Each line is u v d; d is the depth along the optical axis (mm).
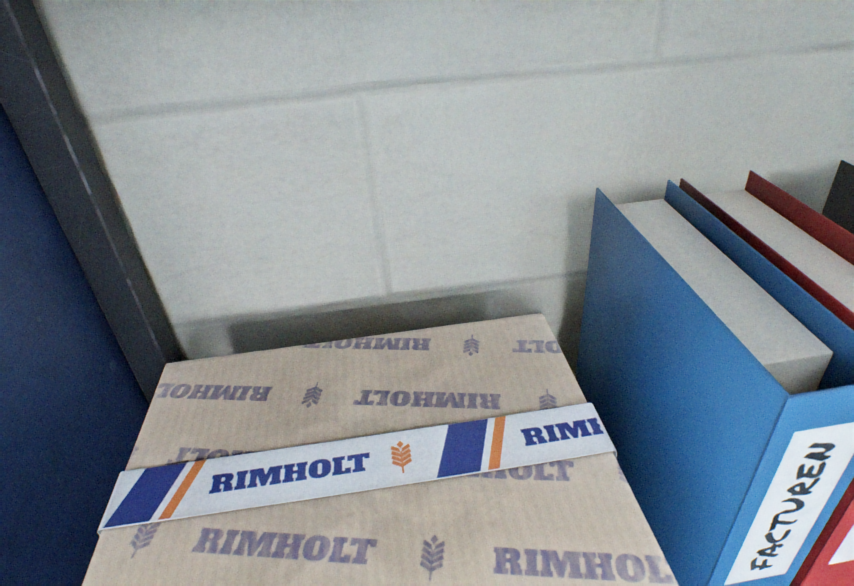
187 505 381
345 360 499
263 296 665
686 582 447
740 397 345
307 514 372
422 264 671
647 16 547
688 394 408
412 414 441
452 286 698
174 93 526
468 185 622
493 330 522
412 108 566
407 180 609
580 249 691
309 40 517
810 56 593
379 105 560
